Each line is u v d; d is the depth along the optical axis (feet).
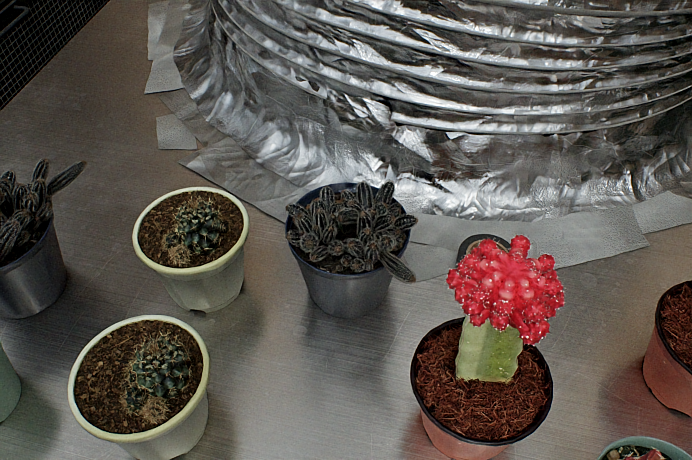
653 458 1.301
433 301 1.896
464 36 1.789
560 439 1.604
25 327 1.840
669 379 1.572
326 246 1.702
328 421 1.641
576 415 1.647
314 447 1.594
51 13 3.865
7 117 2.511
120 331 1.522
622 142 2.126
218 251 1.688
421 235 2.069
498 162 2.083
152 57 2.791
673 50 1.906
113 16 3.039
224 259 1.665
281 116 2.302
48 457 1.577
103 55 2.808
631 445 1.378
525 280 1.176
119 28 2.963
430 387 1.441
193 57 2.737
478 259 1.268
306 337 1.814
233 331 1.829
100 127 2.464
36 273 1.745
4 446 1.596
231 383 1.716
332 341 1.805
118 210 2.160
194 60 2.716
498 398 1.416
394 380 1.720
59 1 3.917
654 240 2.055
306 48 2.073
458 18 1.746
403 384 1.712
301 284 1.943
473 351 1.354
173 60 2.771
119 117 2.506
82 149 2.376
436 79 1.903
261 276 1.965
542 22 1.734
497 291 1.184
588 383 1.709
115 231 2.094
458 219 2.117
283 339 1.810
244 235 1.719
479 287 1.194
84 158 2.341
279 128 2.322
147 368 1.290
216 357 1.770
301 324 1.844
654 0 1.704
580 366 1.744
